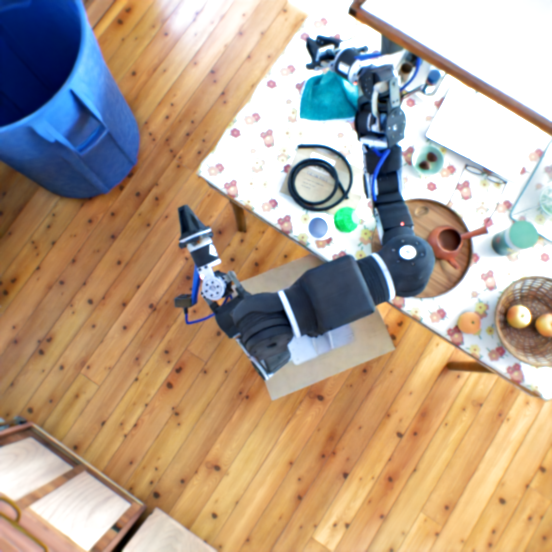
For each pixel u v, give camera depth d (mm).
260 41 2338
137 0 2371
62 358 2115
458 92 1535
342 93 1520
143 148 2258
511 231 1356
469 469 2046
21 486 1595
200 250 1111
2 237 2195
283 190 1495
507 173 1480
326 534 2008
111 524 1689
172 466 2048
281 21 2354
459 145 1495
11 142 1540
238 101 2292
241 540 2005
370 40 1574
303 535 2008
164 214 2211
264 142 1522
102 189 2134
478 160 1487
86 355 2117
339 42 1035
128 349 2121
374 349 1654
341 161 1509
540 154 1516
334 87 1527
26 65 2048
